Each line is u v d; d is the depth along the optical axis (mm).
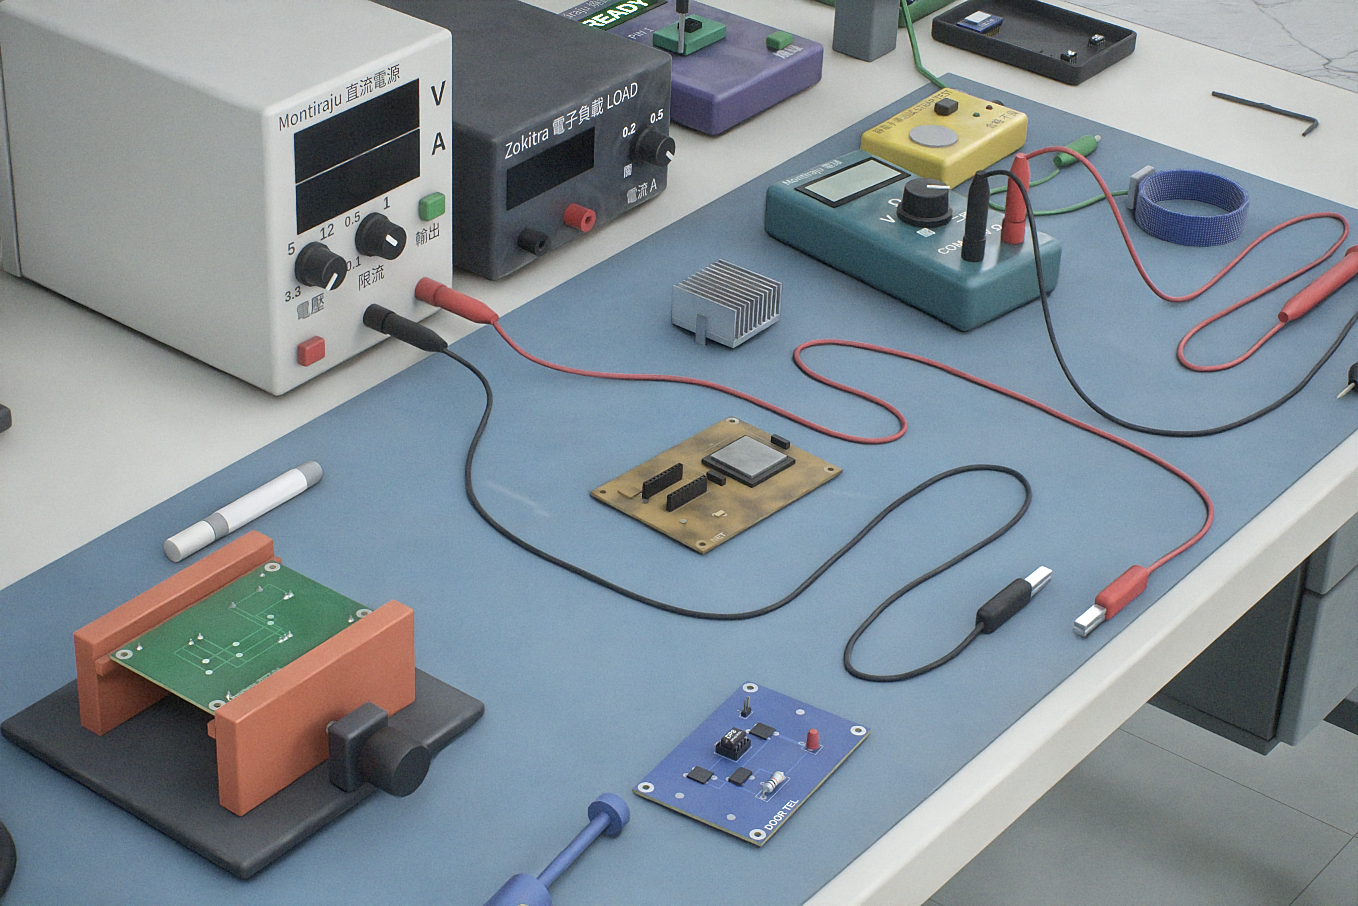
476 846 1109
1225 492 1354
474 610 1245
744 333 1451
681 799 1133
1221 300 1520
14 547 1277
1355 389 1432
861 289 1514
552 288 1505
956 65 1776
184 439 1361
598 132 1520
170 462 1343
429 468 1344
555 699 1192
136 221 1397
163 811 1100
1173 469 1366
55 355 1424
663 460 1351
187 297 1396
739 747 1157
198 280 1385
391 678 1146
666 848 1112
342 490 1324
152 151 1367
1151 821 2387
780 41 1707
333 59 1356
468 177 1473
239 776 1088
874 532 1312
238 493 1319
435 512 1311
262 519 1301
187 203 1366
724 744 1156
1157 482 1359
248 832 1092
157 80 1343
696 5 1764
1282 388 1441
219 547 1280
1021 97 1734
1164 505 1342
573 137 1502
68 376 1407
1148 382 1441
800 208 1532
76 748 1132
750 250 1547
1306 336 1489
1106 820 2386
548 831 1118
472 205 1479
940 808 1144
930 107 1663
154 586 1150
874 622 1250
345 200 1370
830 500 1334
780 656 1225
